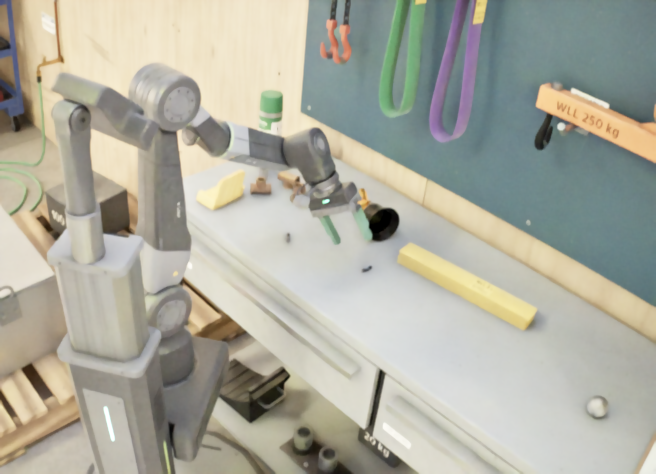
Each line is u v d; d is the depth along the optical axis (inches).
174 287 49.45
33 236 105.70
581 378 48.85
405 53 62.08
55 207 103.58
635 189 49.75
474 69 55.24
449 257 60.71
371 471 73.36
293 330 54.62
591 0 46.49
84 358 40.81
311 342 53.44
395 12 57.19
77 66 120.60
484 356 50.19
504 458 43.26
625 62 46.44
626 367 50.17
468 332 52.36
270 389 77.41
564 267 58.30
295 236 61.21
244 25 79.04
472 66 54.83
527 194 57.88
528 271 60.02
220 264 60.77
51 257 36.80
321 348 53.00
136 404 42.67
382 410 51.64
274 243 60.00
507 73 54.74
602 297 56.28
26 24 135.01
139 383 41.83
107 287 37.43
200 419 51.15
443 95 58.70
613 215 52.10
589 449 42.98
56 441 79.48
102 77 113.73
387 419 51.59
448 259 60.44
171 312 49.79
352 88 68.99
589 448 43.05
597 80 48.80
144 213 46.53
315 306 53.37
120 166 120.73
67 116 31.40
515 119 55.92
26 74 145.09
